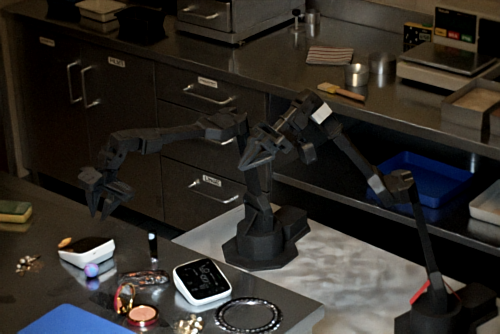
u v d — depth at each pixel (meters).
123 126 4.557
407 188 2.582
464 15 3.922
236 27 4.246
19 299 2.736
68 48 4.608
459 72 3.756
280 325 2.608
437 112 3.667
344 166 4.172
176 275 2.736
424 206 3.878
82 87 4.563
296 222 3.244
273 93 3.936
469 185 3.980
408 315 2.873
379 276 3.062
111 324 2.603
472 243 3.670
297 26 4.404
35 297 2.743
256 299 2.706
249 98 4.045
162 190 4.548
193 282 2.724
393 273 3.073
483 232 3.705
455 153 4.243
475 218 3.788
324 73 3.999
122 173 4.669
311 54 4.141
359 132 4.435
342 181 4.064
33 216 3.113
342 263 3.129
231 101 4.108
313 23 4.464
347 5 4.458
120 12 4.524
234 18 4.233
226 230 3.314
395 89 3.850
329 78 3.955
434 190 3.975
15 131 5.035
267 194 4.164
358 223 4.484
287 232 3.225
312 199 4.404
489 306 2.858
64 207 3.155
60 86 4.732
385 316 2.889
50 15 4.672
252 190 3.093
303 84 3.912
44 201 3.191
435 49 3.930
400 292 2.987
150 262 2.877
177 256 2.900
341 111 3.766
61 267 2.866
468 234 3.697
